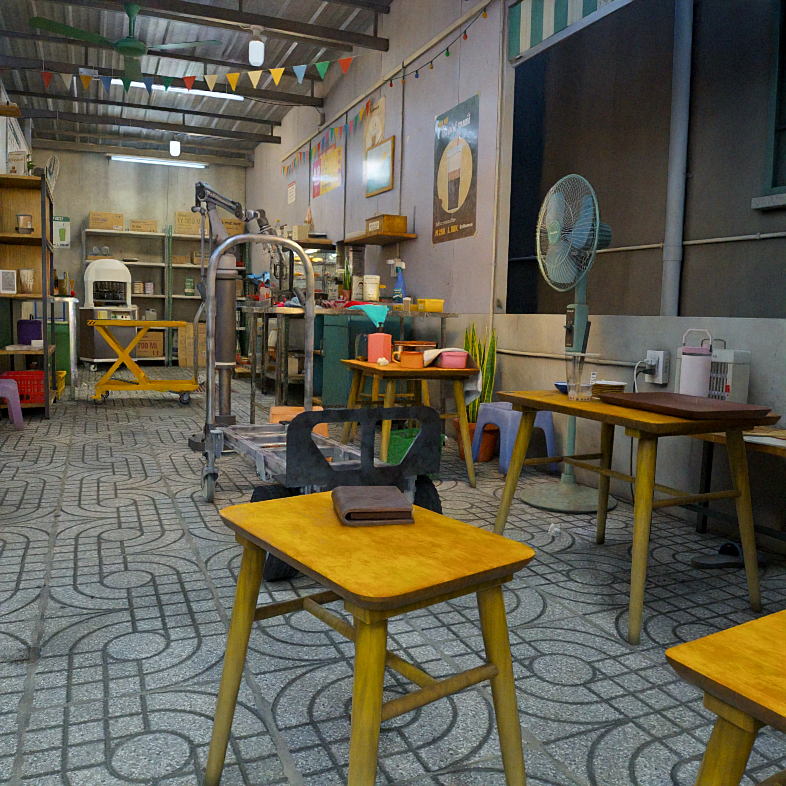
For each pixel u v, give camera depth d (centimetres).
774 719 48.7
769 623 63.3
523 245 499.1
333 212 608.0
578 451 306.5
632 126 394.4
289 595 174.4
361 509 90.9
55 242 860.8
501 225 362.6
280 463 201.6
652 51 377.6
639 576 151.9
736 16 325.6
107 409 492.4
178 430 413.6
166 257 875.6
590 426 298.7
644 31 382.4
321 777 104.5
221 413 364.5
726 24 331.2
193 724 117.1
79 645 143.4
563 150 453.7
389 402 279.7
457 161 401.1
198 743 111.8
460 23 390.0
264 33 528.2
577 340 263.4
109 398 554.6
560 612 168.2
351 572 74.4
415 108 451.7
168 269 917.5
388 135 493.4
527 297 496.1
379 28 504.9
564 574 194.1
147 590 174.1
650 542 224.2
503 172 359.5
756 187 320.1
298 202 709.5
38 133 821.9
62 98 678.6
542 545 219.1
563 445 316.3
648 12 378.9
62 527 221.9
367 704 72.1
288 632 153.7
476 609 169.0
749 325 223.7
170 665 136.9
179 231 882.8
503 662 84.4
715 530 238.0
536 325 333.8
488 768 107.7
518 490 290.2
